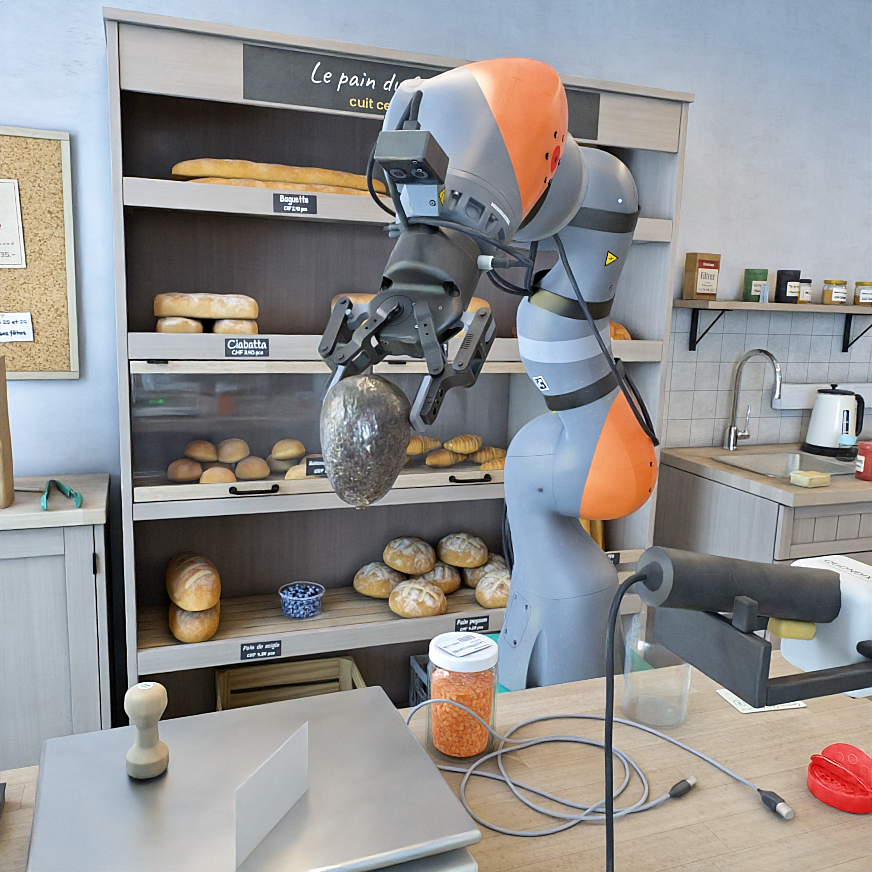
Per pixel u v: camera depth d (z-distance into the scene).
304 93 1.803
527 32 2.350
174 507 1.855
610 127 2.083
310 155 2.166
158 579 2.217
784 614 0.475
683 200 2.634
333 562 2.390
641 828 0.736
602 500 1.209
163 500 1.845
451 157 0.652
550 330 1.126
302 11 2.123
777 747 0.880
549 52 2.384
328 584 2.396
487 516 2.547
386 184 2.252
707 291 2.586
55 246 2.002
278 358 1.881
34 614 1.794
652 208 2.279
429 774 0.640
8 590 1.767
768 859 0.701
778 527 2.228
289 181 1.912
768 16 2.628
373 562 2.381
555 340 1.128
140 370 1.779
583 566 1.256
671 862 0.693
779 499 2.219
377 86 1.856
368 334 0.626
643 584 0.449
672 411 2.761
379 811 0.592
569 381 1.152
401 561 2.299
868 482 2.344
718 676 0.457
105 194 2.033
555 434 1.231
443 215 0.643
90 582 1.817
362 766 0.648
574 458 1.197
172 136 2.039
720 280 2.740
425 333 0.609
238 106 2.082
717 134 2.637
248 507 1.916
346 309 0.654
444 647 0.834
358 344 0.629
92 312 2.069
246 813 0.534
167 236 2.075
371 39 2.198
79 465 2.121
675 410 2.765
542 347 1.142
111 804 0.590
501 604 2.250
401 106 0.695
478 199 0.642
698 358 2.761
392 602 2.192
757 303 2.552
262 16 2.091
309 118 2.149
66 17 1.938
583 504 1.222
